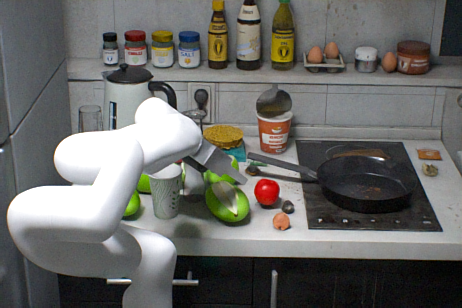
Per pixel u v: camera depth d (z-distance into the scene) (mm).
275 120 2033
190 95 2154
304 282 1755
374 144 2148
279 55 2145
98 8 2185
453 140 2217
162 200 1732
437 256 1700
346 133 2194
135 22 2200
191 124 1473
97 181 1158
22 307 1711
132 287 1444
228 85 2149
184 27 2205
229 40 2219
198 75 2131
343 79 2132
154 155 1378
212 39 2134
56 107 1988
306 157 2063
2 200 1596
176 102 1991
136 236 1435
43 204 1162
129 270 1346
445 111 2181
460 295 1765
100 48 2233
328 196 1821
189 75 2131
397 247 1691
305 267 1738
